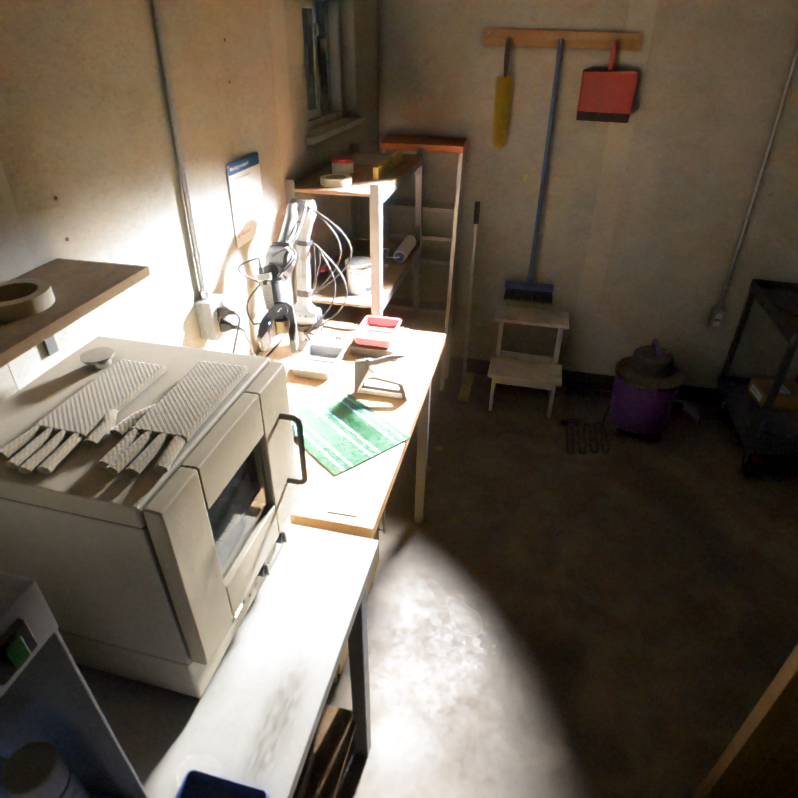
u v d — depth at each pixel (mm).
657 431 3007
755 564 2332
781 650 1993
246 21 1572
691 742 1727
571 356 3426
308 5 2102
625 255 3047
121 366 960
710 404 3360
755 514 2581
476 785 1628
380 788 1619
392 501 2640
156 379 950
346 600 1108
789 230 2791
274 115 1824
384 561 2340
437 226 3201
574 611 2141
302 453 1052
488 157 2949
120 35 1116
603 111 2666
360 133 2710
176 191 1379
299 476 1415
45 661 607
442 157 3001
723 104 2582
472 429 3123
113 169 1158
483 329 3467
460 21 2655
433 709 1821
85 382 940
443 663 1959
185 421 827
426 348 1991
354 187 1999
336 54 2461
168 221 1366
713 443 3036
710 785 1487
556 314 3206
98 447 794
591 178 2887
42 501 731
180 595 776
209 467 796
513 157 2921
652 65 2569
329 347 1927
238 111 1605
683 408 3015
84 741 709
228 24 1487
